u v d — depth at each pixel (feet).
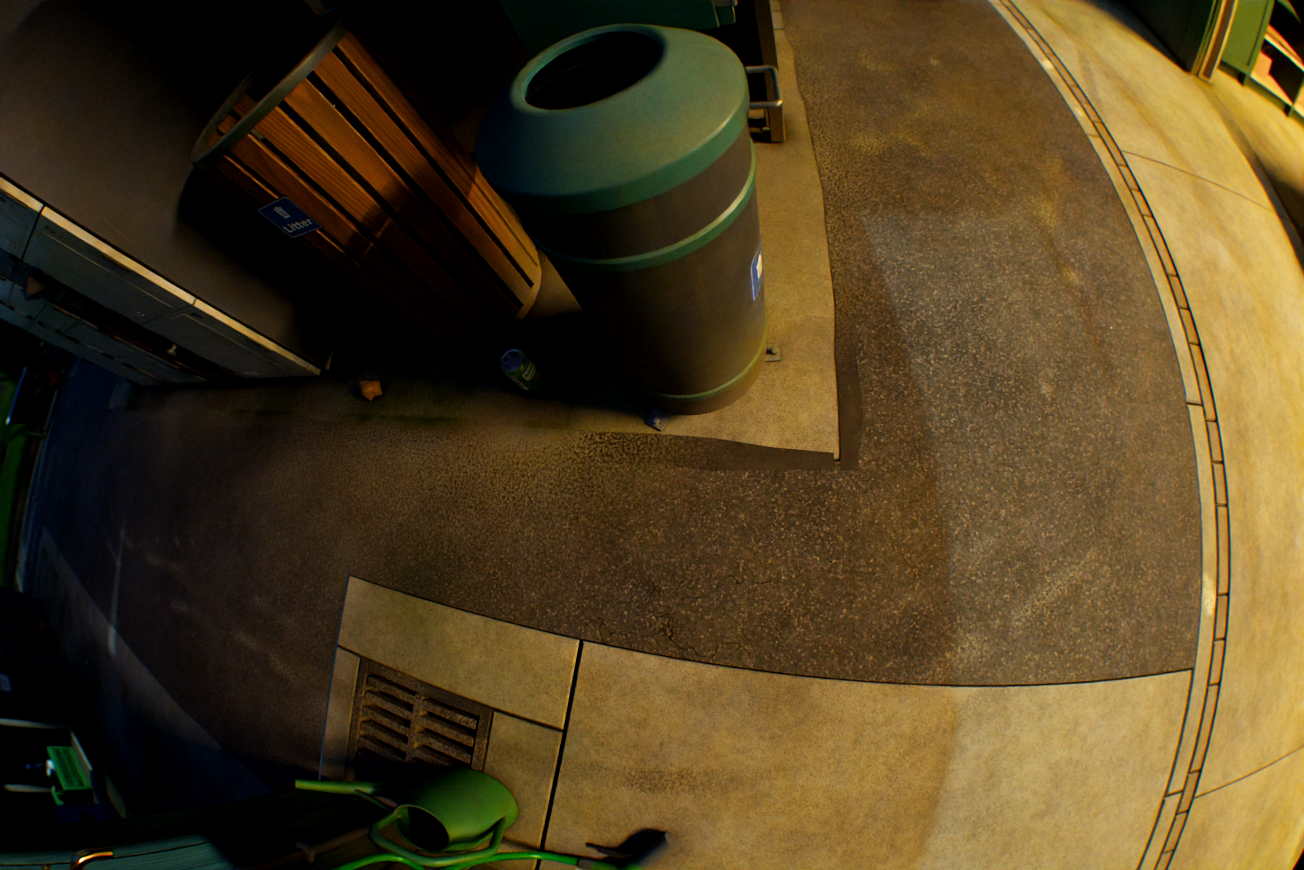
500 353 4.015
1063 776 1.497
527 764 2.889
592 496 3.325
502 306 3.734
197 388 6.230
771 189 3.519
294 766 3.572
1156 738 1.177
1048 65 2.646
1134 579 1.653
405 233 2.788
